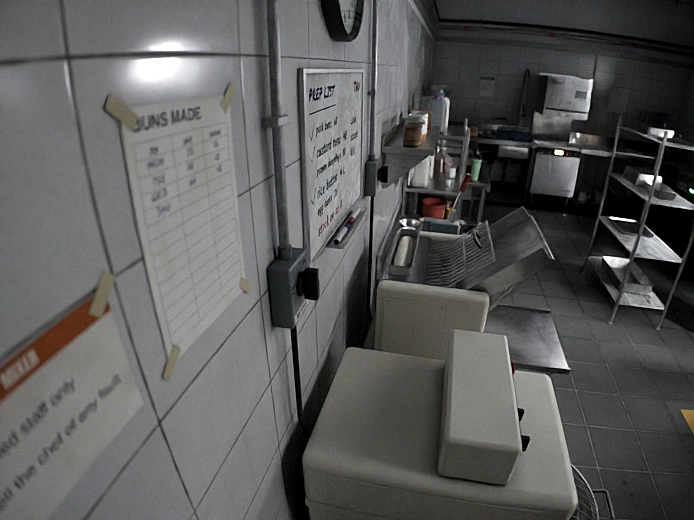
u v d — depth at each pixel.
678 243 4.525
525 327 1.656
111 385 0.368
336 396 1.054
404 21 2.156
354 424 0.968
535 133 5.975
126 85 0.342
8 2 0.213
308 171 0.856
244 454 0.706
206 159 0.492
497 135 5.753
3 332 0.252
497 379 0.923
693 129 4.909
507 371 0.947
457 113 6.196
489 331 1.635
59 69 0.268
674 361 2.544
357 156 1.311
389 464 0.863
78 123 0.298
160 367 0.448
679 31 4.751
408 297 1.347
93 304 0.338
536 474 0.821
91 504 0.342
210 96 0.481
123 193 0.363
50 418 0.295
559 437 0.910
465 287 1.492
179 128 0.429
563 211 5.507
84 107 0.300
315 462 0.877
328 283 1.169
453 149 5.016
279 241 0.736
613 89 5.405
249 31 0.546
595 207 5.706
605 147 5.715
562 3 5.082
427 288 1.339
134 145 0.365
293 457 1.013
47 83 0.261
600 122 5.670
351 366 1.162
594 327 2.961
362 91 1.264
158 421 0.450
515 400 0.865
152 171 0.397
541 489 0.785
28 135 0.254
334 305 1.274
